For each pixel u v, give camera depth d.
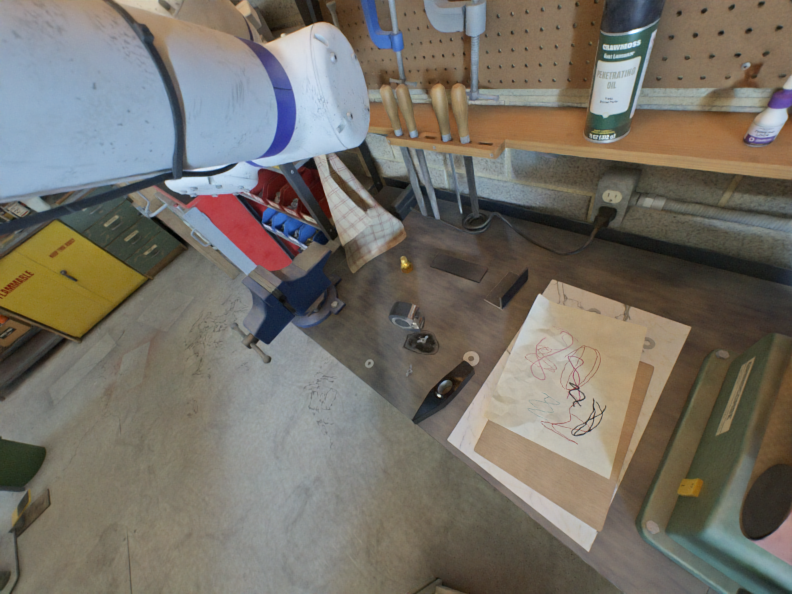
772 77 0.392
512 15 0.517
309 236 1.524
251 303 2.460
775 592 0.322
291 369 1.965
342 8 0.704
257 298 0.791
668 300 0.621
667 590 0.417
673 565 0.427
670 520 0.423
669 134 0.468
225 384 2.072
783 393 0.343
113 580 1.577
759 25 0.369
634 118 0.512
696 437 0.471
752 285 0.588
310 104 0.262
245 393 1.976
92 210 2.646
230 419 1.901
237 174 0.346
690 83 0.443
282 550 1.406
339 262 0.915
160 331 2.641
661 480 0.457
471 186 0.716
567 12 0.468
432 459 1.418
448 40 0.610
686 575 0.419
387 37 0.630
